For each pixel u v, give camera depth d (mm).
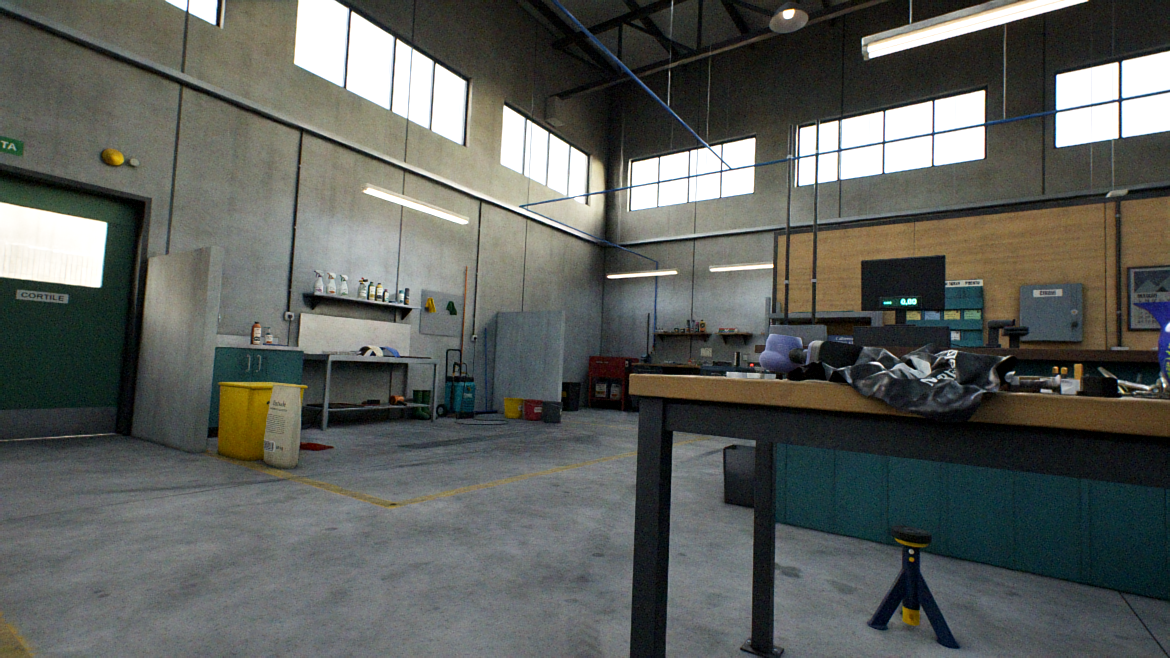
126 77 4864
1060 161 7333
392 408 7109
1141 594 2148
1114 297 3960
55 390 4605
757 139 9690
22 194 4448
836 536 2725
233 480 3344
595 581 2008
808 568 2252
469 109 8255
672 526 2760
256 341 5585
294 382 5485
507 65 8901
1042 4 2610
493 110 8635
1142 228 3908
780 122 9481
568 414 8865
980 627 1791
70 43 4569
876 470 2679
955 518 2490
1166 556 2118
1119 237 3954
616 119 11443
